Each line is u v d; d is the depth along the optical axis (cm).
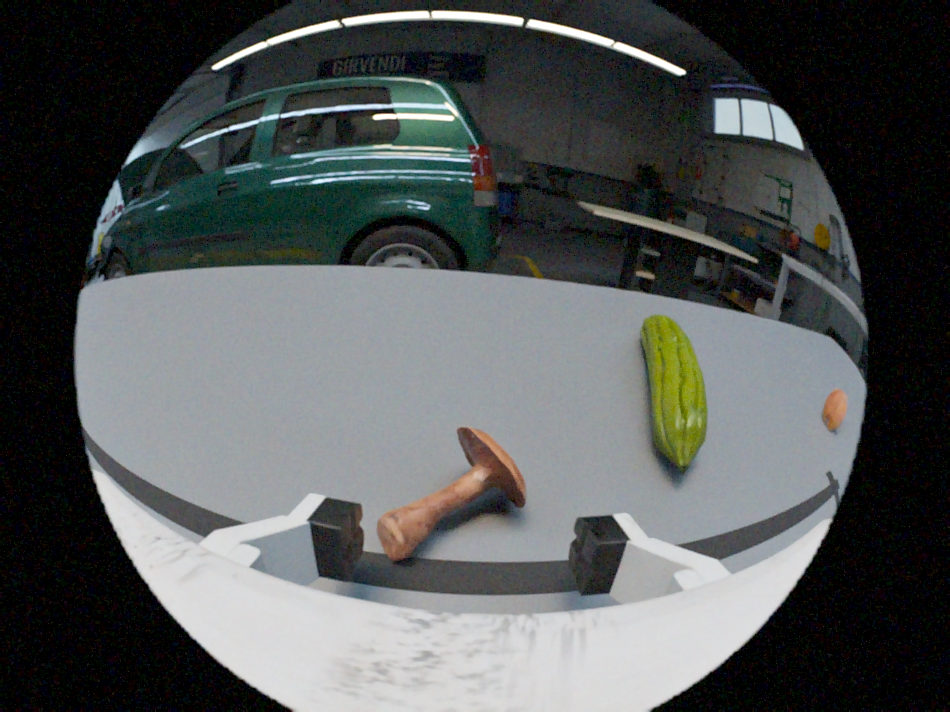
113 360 17.3
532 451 16.4
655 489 14.4
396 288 33.8
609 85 469.8
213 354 20.5
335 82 136.3
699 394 15.7
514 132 525.0
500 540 12.0
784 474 14.4
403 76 139.2
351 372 20.7
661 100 473.6
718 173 372.9
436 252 167.9
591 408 19.7
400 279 36.2
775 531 10.9
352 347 23.2
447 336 25.9
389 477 14.2
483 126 519.2
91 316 23.3
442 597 9.7
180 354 19.8
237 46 268.8
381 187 151.3
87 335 19.4
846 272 98.8
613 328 30.5
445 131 146.2
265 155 139.7
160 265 159.2
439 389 20.1
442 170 150.9
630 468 15.6
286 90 133.8
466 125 146.4
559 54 443.2
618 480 14.9
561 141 531.7
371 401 18.5
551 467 15.5
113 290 31.1
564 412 19.2
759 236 295.5
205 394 16.7
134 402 14.4
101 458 9.4
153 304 27.1
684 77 345.7
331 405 17.8
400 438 16.3
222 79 395.1
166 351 19.9
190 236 150.7
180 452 12.6
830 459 14.6
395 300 31.1
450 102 143.0
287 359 21.1
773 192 257.5
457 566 10.8
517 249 407.4
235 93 427.4
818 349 36.5
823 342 41.0
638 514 13.1
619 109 493.6
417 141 146.4
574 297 36.6
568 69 459.0
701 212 431.7
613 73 455.4
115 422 12.4
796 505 12.0
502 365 23.0
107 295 29.4
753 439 17.5
